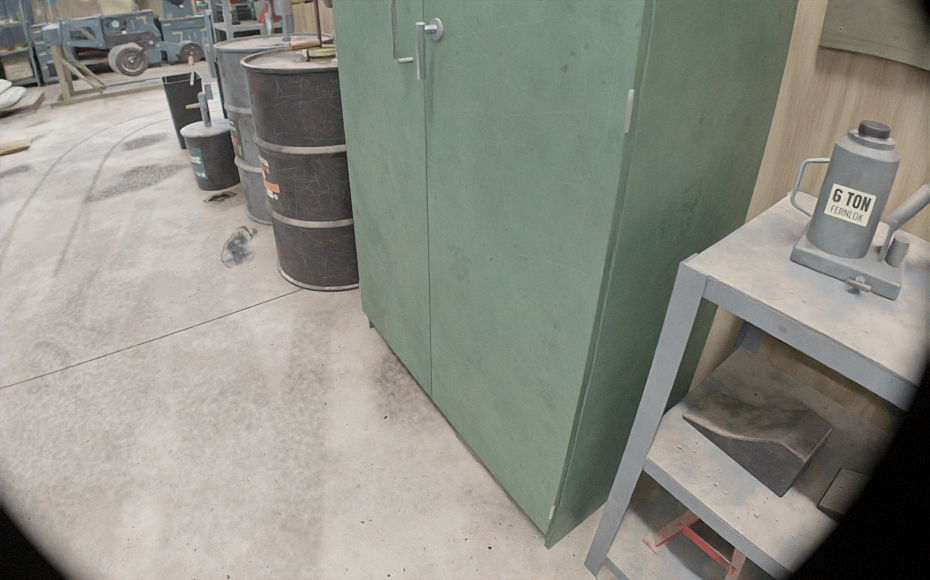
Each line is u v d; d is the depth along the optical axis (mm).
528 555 936
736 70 632
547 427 809
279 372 1448
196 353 1520
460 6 736
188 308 1739
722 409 739
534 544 957
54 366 1434
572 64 574
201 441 1208
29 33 6571
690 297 571
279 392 1374
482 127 763
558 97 608
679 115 582
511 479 971
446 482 1107
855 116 658
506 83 688
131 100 5075
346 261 1785
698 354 990
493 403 958
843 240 511
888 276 474
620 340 720
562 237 665
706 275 545
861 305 471
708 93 607
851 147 487
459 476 1121
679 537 855
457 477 1119
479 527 1000
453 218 915
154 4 7257
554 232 677
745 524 575
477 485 1097
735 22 588
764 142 783
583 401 736
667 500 934
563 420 764
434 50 829
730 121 674
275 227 1836
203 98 2615
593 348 681
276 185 1698
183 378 1417
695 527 870
